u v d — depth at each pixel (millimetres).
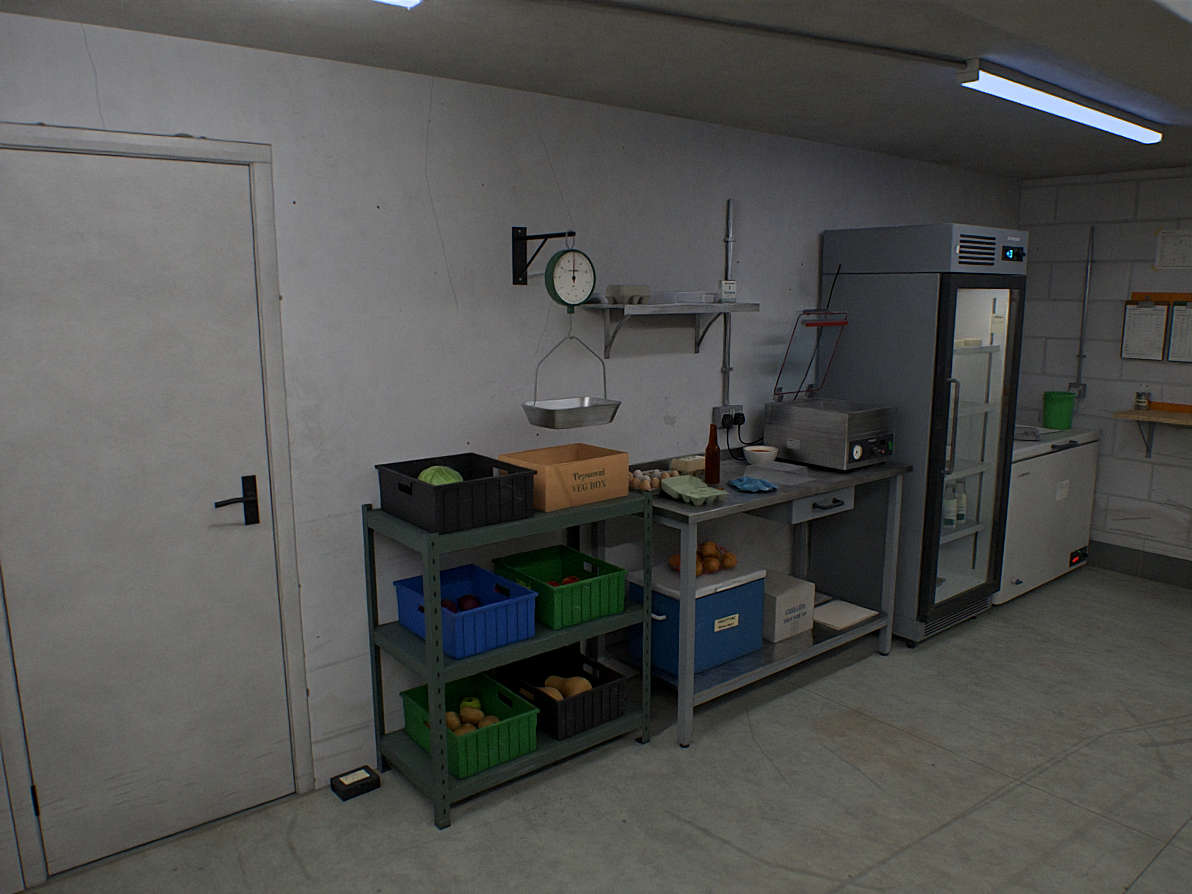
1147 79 1821
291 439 2624
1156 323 4681
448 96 2784
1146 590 4704
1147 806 2705
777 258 3895
